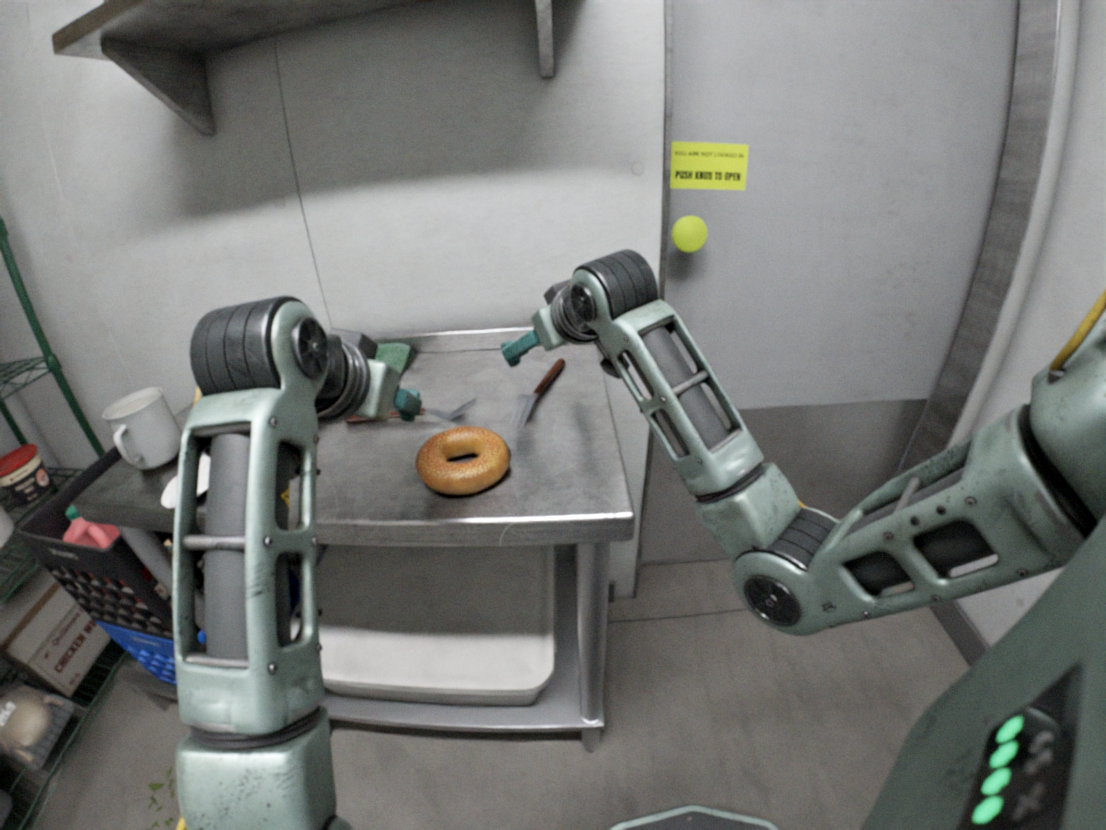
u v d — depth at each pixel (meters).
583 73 0.573
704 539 1.265
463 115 0.600
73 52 0.311
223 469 0.184
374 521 0.390
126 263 0.674
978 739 0.075
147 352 0.780
